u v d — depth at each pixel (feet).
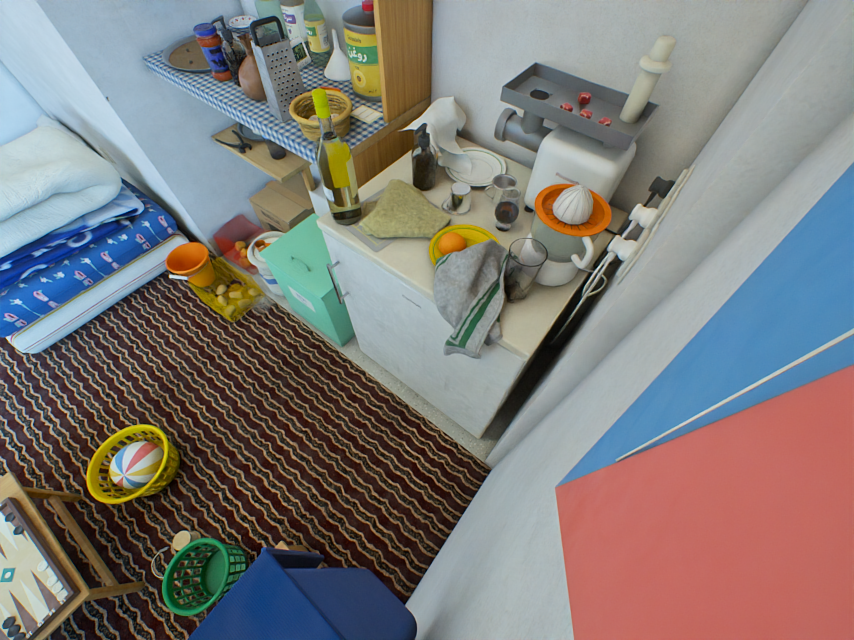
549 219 2.405
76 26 3.703
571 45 2.791
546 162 2.842
